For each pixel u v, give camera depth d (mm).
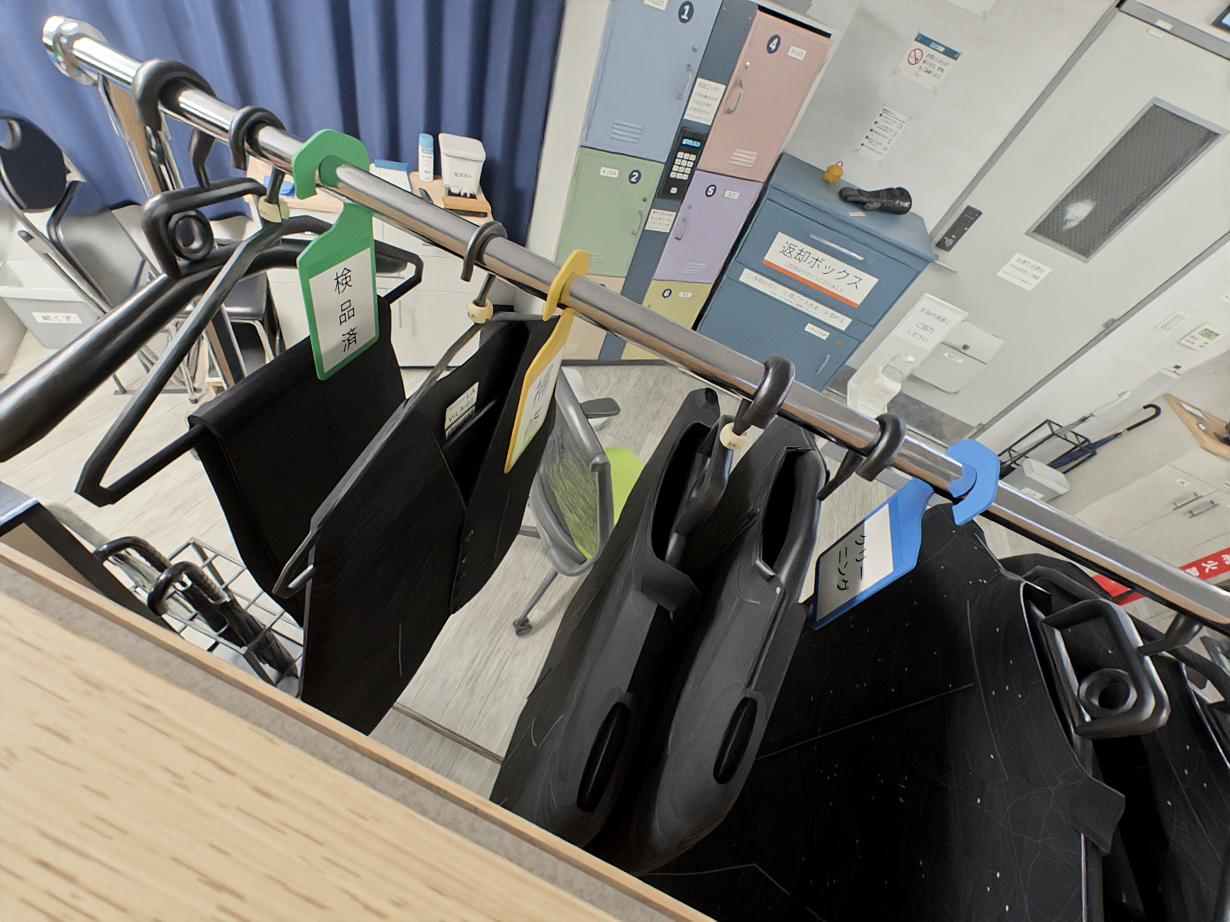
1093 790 349
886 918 434
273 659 1259
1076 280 2623
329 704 491
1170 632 349
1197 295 2492
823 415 318
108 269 1711
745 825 708
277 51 1670
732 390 329
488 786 1490
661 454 576
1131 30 2025
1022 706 397
